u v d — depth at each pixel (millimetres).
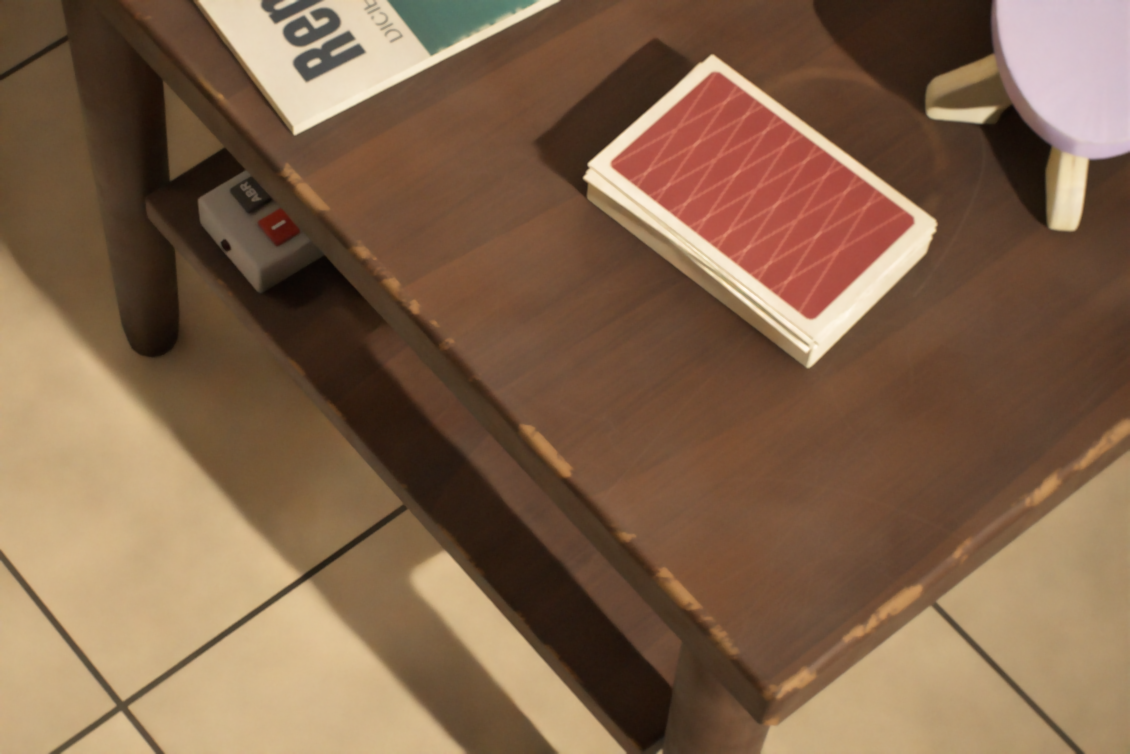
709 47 952
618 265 905
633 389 881
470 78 943
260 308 1199
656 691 1110
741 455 869
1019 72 879
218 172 1236
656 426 874
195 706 1275
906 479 866
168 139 1440
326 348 1190
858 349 890
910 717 1280
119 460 1341
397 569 1314
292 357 1187
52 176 1426
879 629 845
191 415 1355
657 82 943
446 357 890
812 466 867
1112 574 1320
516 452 886
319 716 1274
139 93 1180
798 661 833
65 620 1297
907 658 1295
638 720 1103
